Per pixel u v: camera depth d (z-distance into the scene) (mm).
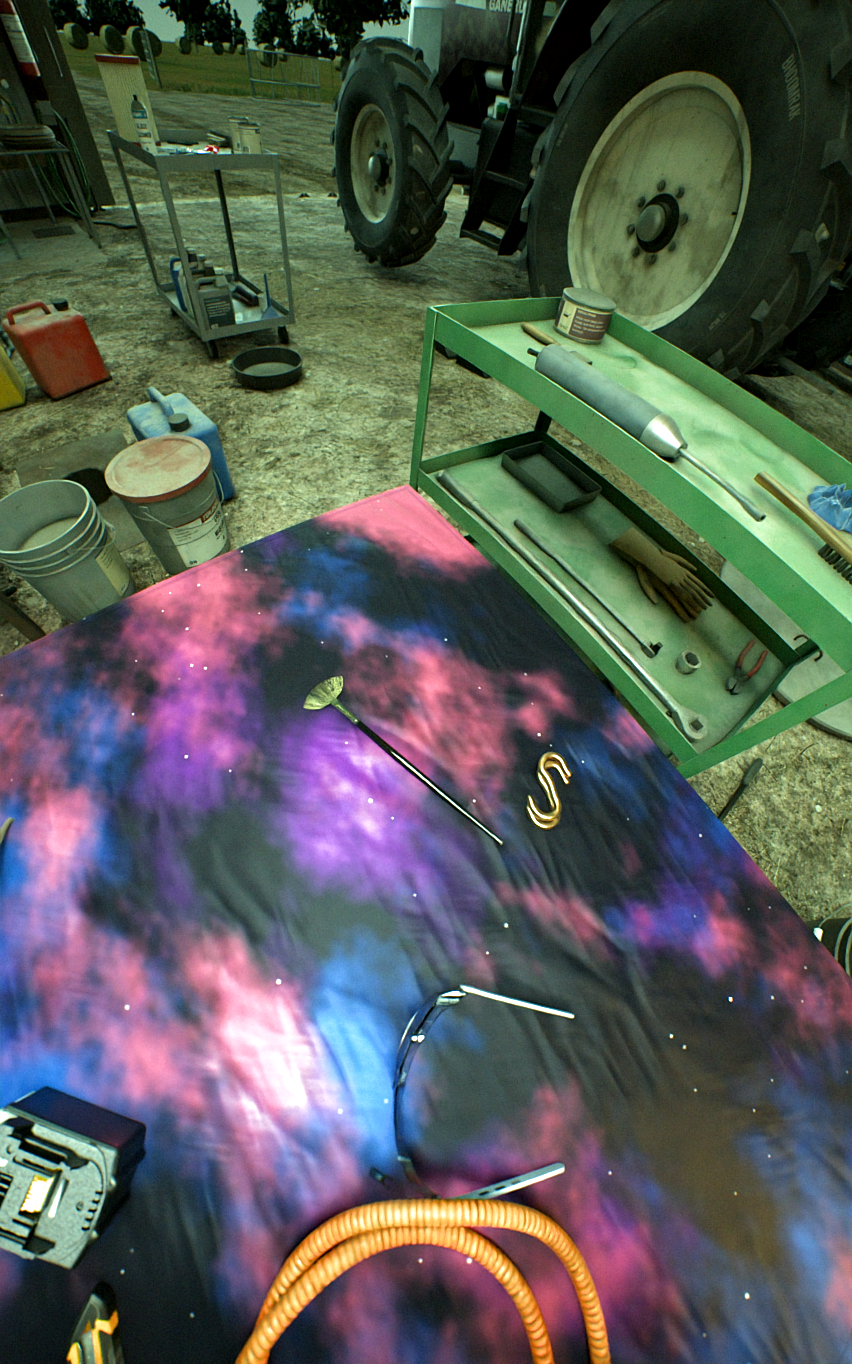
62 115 2944
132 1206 264
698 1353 255
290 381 2053
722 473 628
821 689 492
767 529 571
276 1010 344
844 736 1429
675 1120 333
